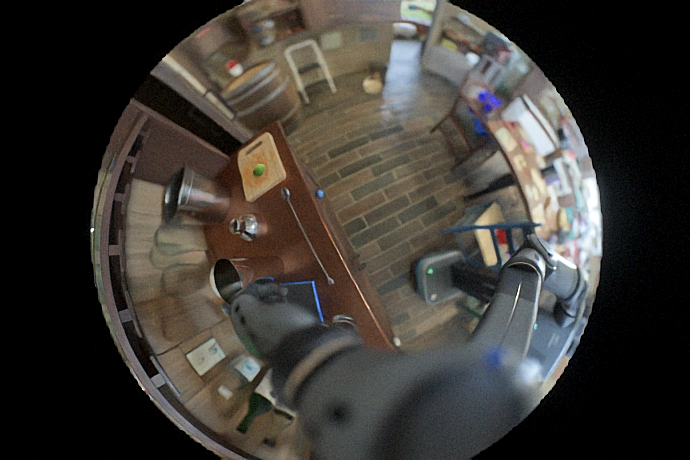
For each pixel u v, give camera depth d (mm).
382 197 1223
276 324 69
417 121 1201
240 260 193
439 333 1124
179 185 224
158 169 145
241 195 353
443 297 909
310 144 1304
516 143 385
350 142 1264
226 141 677
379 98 1249
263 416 145
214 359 181
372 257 1219
